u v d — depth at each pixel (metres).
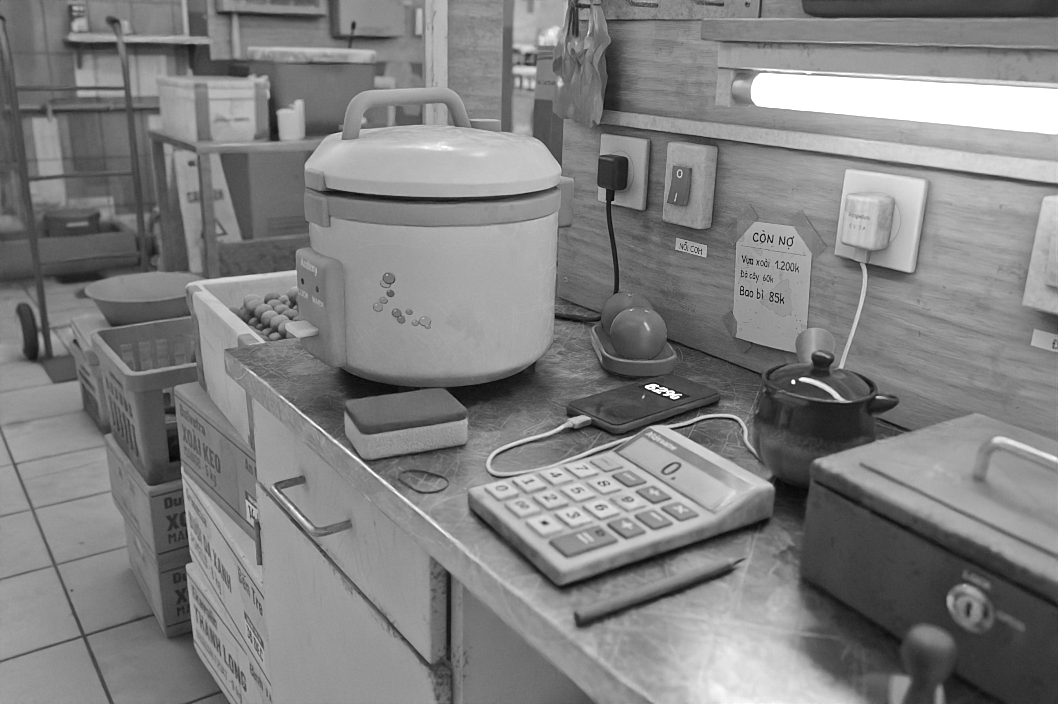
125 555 2.027
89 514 2.195
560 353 1.051
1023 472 0.578
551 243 0.925
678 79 1.031
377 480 0.740
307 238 3.758
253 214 4.736
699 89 1.008
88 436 2.621
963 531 0.508
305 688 1.055
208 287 1.503
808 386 0.706
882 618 0.560
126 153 4.697
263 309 1.417
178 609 1.745
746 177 0.974
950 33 0.632
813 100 0.753
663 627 0.558
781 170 0.935
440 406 0.802
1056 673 0.468
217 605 1.540
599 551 0.611
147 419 1.615
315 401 0.890
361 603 0.867
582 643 0.541
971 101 0.645
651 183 1.093
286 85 3.265
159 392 1.613
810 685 0.510
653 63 1.058
